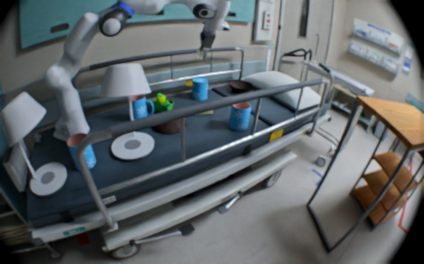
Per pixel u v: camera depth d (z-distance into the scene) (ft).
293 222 4.430
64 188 2.058
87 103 3.839
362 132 8.291
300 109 3.924
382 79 7.399
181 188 2.651
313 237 3.984
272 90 2.476
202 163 2.786
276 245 3.921
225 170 2.991
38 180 2.010
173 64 4.636
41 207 1.741
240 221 4.531
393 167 3.739
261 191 5.342
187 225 3.436
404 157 1.924
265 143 3.542
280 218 4.563
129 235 2.969
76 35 2.089
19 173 1.945
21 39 2.288
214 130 3.304
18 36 2.284
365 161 6.364
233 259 3.682
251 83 4.952
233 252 3.829
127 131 1.646
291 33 6.395
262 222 4.490
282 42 6.368
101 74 3.798
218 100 2.083
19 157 2.093
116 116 3.558
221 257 3.727
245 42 5.445
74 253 3.308
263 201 5.046
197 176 2.850
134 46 3.908
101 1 2.906
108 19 2.012
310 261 3.441
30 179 2.051
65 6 2.543
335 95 10.484
